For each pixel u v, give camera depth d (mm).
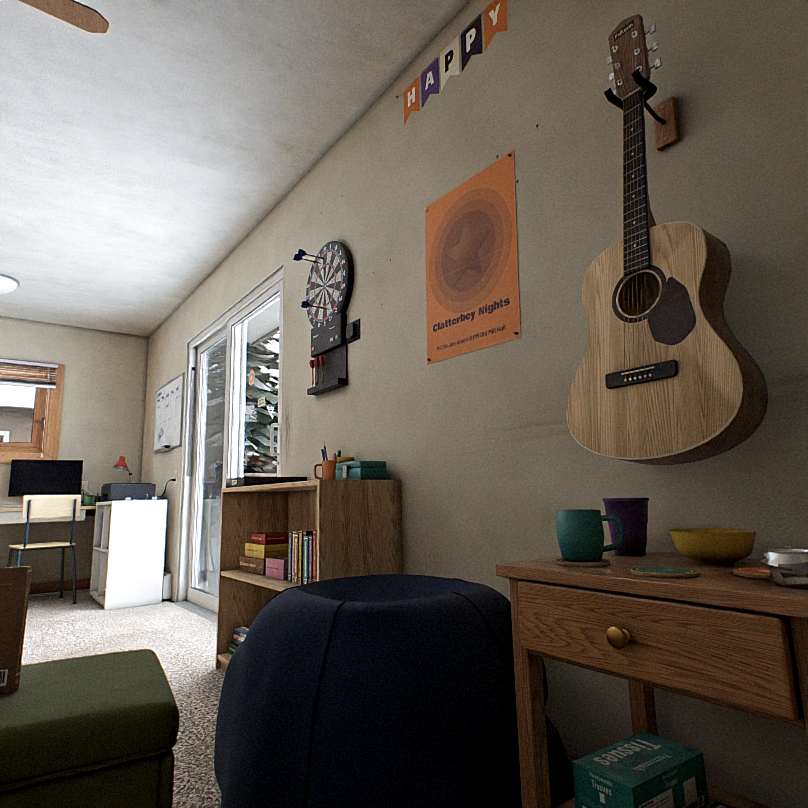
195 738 1838
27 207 3370
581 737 1436
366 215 2506
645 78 1258
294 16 2088
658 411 1111
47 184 3135
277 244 3312
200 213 3458
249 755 1110
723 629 765
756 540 1149
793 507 1102
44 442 5341
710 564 1037
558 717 1494
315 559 2084
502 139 1840
